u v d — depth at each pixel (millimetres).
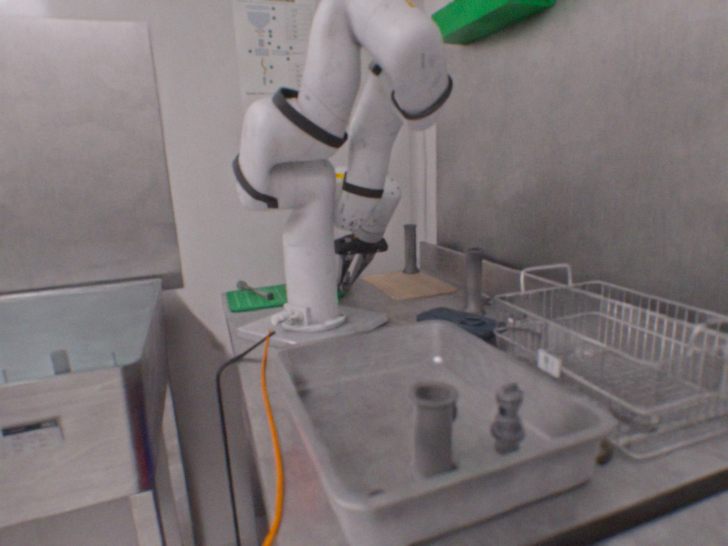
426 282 1186
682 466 461
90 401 671
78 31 1024
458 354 675
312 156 728
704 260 622
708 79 590
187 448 1310
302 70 1205
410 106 665
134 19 1057
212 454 1340
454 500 378
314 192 794
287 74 1195
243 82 1162
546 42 843
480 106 1057
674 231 657
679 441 501
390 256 1407
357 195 824
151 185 1138
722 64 572
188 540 1284
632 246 725
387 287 1154
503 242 1036
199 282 1228
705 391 595
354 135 799
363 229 976
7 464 652
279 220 1268
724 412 502
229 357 1298
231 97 1162
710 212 607
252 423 573
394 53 581
